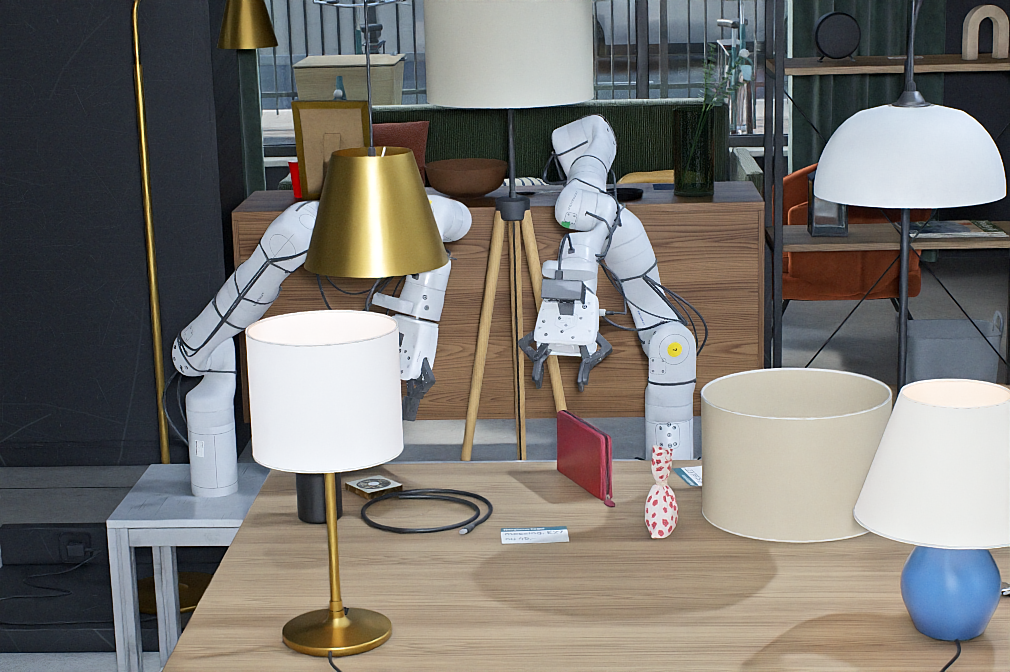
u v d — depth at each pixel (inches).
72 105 220.61
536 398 226.56
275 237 130.33
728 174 325.74
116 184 222.57
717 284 222.47
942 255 347.54
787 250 221.52
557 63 161.53
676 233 221.26
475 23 160.06
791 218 266.96
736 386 122.68
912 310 304.94
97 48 218.96
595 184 128.51
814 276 267.32
